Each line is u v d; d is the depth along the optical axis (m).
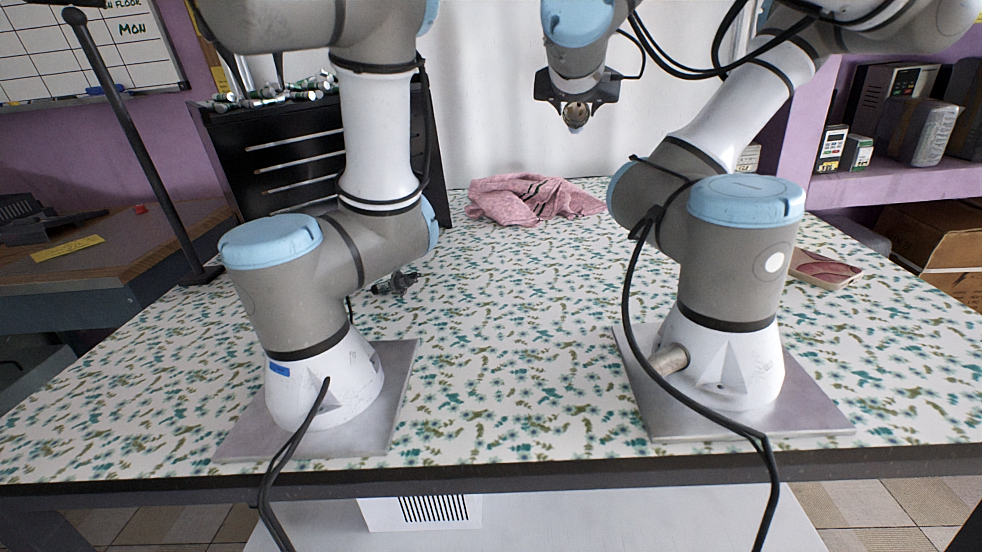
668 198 0.436
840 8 0.347
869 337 0.507
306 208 0.739
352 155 0.422
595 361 0.519
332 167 0.742
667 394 0.450
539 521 0.926
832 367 0.472
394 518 0.915
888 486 1.148
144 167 0.728
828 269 0.623
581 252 0.773
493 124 1.101
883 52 0.390
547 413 0.456
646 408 0.437
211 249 1.162
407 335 0.605
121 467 0.451
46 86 1.192
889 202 1.282
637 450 0.406
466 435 0.442
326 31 0.314
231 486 0.439
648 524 0.897
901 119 1.288
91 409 0.537
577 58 0.407
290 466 0.430
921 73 1.370
